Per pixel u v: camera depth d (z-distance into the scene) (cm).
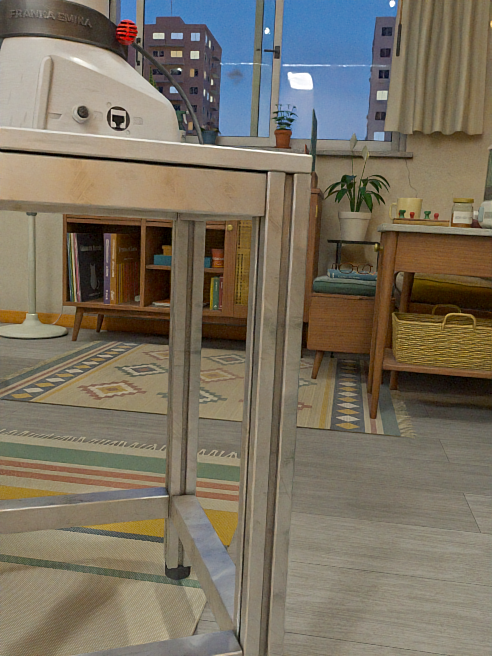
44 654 78.1
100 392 203.2
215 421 179.4
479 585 99.4
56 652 78.5
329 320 230.6
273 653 60.3
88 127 60.6
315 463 149.8
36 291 334.1
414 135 292.9
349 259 305.7
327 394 214.8
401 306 221.8
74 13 59.2
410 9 274.4
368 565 103.9
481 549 111.3
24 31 58.5
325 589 96.2
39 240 329.8
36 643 80.0
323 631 85.9
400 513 124.4
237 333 318.7
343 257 306.1
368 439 169.8
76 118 59.8
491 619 90.5
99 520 90.8
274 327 55.0
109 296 285.1
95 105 60.6
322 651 81.8
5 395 194.3
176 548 95.1
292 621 87.8
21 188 47.0
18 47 59.2
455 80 280.3
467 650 83.4
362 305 227.7
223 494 128.5
